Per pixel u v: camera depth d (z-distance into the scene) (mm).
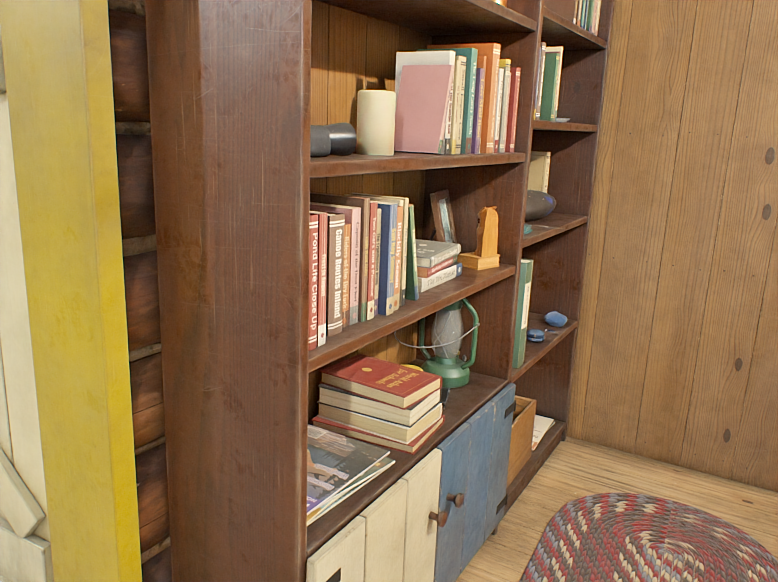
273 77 846
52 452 1103
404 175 1651
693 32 2011
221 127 907
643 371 2280
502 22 1419
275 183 877
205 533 1093
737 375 2128
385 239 1148
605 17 2083
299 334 906
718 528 1910
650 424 2302
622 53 2125
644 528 1896
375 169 1018
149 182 1013
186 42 911
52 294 1017
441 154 1299
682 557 1775
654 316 2227
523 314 1793
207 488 1069
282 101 846
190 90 924
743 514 2002
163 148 974
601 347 2340
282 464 970
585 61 2138
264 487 999
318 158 969
